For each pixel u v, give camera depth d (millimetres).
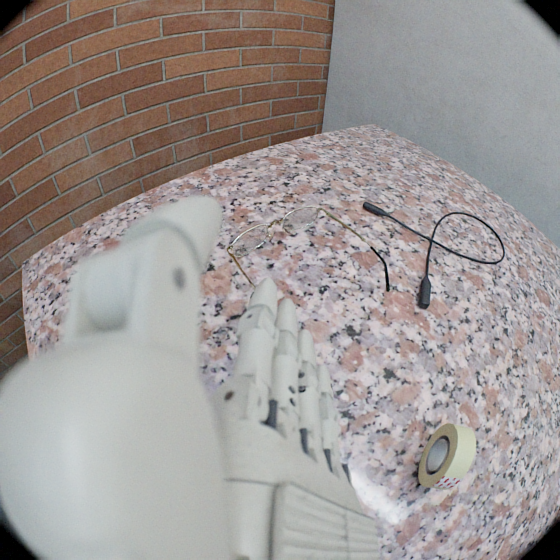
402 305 284
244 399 73
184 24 483
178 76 601
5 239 508
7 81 256
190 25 496
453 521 131
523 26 224
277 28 642
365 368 238
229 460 55
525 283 314
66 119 469
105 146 604
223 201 388
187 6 440
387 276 291
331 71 886
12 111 328
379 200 410
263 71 749
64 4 211
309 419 107
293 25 659
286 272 307
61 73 369
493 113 516
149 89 577
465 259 337
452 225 386
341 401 218
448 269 322
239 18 552
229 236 341
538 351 238
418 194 436
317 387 133
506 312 279
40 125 421
